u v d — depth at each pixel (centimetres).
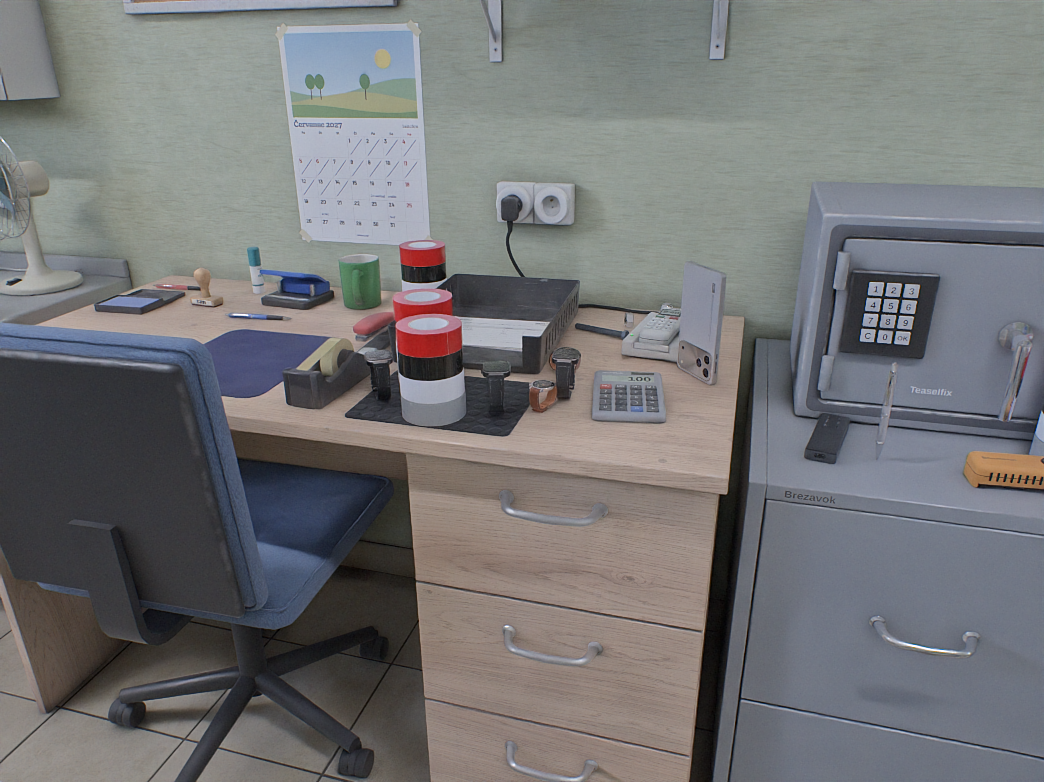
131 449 100.7
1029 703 100.3
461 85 148.4
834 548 99.7
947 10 122.6
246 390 118.3
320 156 162.1
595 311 153.7
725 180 141.5
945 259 102.9
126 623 114.7
